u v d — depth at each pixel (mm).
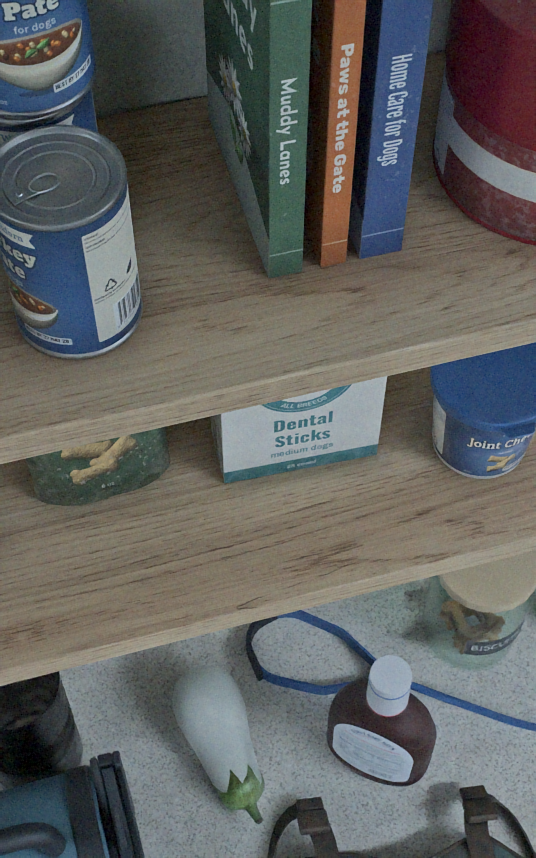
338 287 789
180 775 1399
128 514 1036
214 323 773
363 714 1270
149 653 1479
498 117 744
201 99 883
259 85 689
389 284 790
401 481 1054
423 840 1360
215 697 1368
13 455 740
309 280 792
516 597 1334
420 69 686
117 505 1041
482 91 742
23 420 733
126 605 991
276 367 755
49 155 697
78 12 678
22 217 672
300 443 1027
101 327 740
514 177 771
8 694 1377
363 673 1466
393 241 796
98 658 985
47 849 1126
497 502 1043
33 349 762
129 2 810
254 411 976
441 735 1425
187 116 873
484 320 775
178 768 1403
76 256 686
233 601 993
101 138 700
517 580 1345
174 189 835
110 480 1022
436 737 1319
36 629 979
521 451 1032
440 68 901
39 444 739
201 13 831
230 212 824
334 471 1059
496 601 1331
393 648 1483
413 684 1443
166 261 800
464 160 795
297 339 766
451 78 778
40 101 700
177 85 874
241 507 1040
